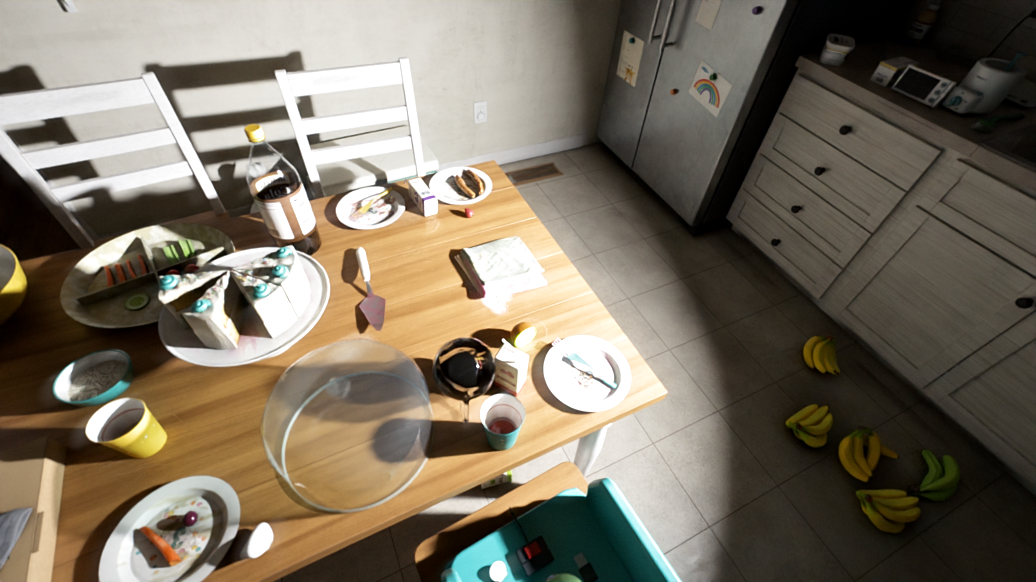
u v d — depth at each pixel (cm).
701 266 231.1
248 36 180.2
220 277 85.8
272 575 72.1
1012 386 153.2
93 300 102.2
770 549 148.2
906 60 165.2
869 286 183.8
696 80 204.3
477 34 218.2
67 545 73.2
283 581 134.5
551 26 231.6
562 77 254.9
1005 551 153.4
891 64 162.1
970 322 157.7
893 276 174.7
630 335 200.2
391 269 115.1
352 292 109.5
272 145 212.1
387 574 137.0
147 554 72.8
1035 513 162.2
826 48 172.7
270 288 83.5
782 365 195.1
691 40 200.4
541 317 108.2
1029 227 138.2
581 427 91.0
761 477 163.2
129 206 203.9
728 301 216.9
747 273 230.0
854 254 184.5
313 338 100.4
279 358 96.7
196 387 91.3
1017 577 148.7
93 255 108.2
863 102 164.9
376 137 218.8
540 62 242.7
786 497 159.2
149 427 79.2
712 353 196.8
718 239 245.4
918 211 160.6
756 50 174.8
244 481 80.5
